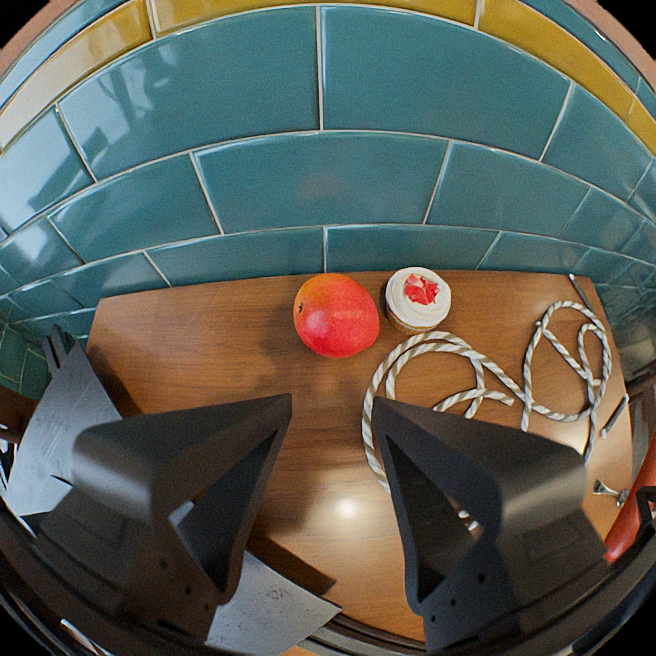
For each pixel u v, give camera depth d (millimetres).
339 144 175
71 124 100
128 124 126
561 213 216
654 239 195
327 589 173
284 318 291
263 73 118
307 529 203
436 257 304
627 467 176
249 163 185
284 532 201
